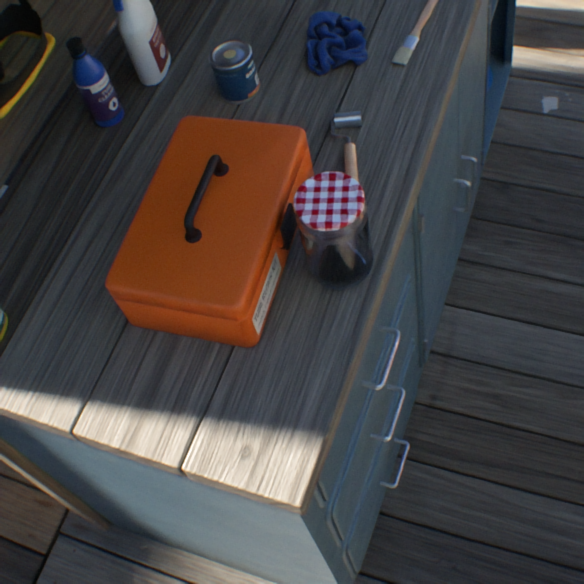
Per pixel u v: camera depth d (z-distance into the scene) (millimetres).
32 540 1877
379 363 1297
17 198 1240
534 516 1718
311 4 1374
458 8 1310
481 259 2093
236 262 976
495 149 2281
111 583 1792
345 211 934
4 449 1409
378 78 1250
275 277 1047
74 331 1087
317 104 1240
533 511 1725
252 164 1056
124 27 1224
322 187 958
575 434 1800
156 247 1008
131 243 1019
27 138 1287
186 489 1157
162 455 969
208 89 1299
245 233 997
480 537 1715
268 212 1009
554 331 1948
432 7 1307
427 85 1225
